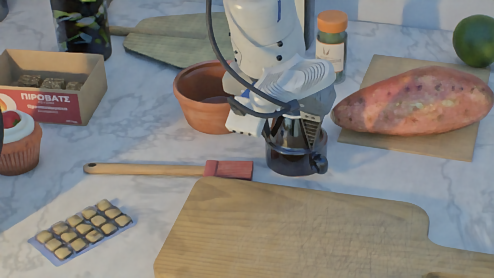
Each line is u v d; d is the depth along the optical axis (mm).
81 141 1212
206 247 1006
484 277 960
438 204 1085
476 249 1019
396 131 1171
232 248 1004
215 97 1281
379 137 1198
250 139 1207
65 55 1301
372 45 1411
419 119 1150
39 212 1091
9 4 1555
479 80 1167
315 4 1494
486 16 1322
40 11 1532
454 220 1061
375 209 1054
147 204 1098
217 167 1140
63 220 1077
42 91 1220
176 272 975
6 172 1149
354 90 1303
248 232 1025
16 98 1233
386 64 1355
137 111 1270
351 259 985
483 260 981
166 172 1138
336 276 964
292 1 911
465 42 1315
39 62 1315
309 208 1058
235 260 988
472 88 1154
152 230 1057
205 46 1399
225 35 1432
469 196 1097
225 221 1042
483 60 1318
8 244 1045
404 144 1183
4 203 1107
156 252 1026
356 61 1372
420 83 1151
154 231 1056
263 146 1192
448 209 1077
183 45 1403
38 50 1421
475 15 1326
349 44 1416
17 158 1132
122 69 1367
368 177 1132
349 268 973
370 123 1170
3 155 1126
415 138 1194
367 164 1154
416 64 1353
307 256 990
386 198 1097
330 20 1267
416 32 1442
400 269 971
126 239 1046
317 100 1001
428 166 1148
